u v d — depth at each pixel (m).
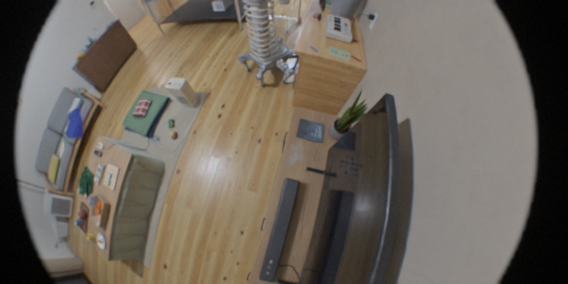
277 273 0.693
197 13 2.006
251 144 1.420
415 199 0.320
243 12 1.915
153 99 1.482
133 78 1.800
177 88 1.221
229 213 1.212
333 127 0.866
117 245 0.766
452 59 0.220
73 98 1.158
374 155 0.363
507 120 0.080
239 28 2.087
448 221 0.192
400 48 0.478
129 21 2.396
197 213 1.203
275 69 1.739
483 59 0.118
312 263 0.551
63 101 0.975
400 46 0.477
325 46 0.890
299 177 0.877
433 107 0.308
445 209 0.212
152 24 2.468
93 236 0.668
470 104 0.179
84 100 1.231
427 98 0.334
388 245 0.229
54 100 0.847
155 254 1.039
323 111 1.407
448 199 0.212
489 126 0.127
